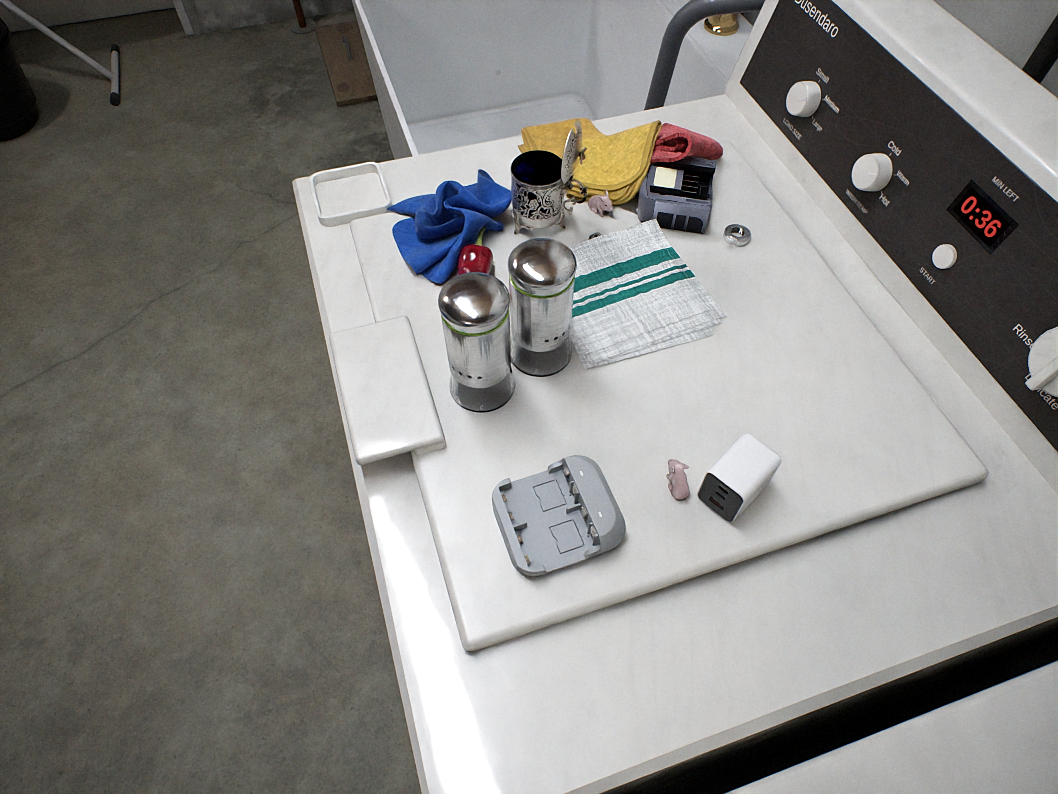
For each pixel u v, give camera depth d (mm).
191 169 2219
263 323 1865
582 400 606
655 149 738
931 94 634
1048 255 559
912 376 623
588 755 467
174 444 1655
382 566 539
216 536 1526
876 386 617
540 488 549
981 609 523
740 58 856
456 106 1450
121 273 1964
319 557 1500
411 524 559
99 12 2690
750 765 1218
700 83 1062
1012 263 585
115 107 2401
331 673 1367
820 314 663
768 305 669
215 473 1612
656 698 487
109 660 1378
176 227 2070
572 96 1510
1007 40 739
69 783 1259
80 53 2370
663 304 663
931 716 483
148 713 1325
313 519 1549
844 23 711
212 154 2262
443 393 610
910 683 639
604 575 519
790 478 565
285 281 1951
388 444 562
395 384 595
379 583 538
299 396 1734
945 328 649
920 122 647
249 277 1958
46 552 1503
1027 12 711
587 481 530
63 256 2000
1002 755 468
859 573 539
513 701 485
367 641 1402
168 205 2123
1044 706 486
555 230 725
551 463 571
